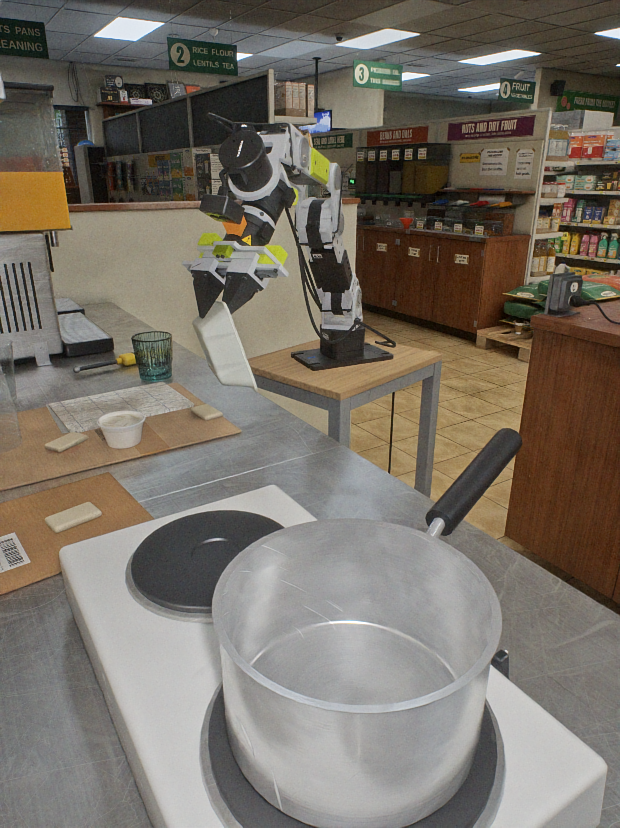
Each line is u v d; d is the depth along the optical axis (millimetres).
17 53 5477
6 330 1312
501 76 10970
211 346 766
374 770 280
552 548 1981
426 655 409
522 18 6966
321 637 426
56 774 427
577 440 1814
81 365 1356
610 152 5970
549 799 333
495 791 334
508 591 616
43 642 548
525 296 4643
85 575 521
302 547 407
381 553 412
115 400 1114
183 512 620
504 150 4900
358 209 6368
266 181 790
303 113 3474
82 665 523
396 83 7727
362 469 873
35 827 392
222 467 879
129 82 10048
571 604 597
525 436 1982
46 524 726
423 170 5346
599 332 1659
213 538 557
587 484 1816
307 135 3541
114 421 942
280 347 2480
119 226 1983
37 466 871
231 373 774
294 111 3440
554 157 4759
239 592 371
